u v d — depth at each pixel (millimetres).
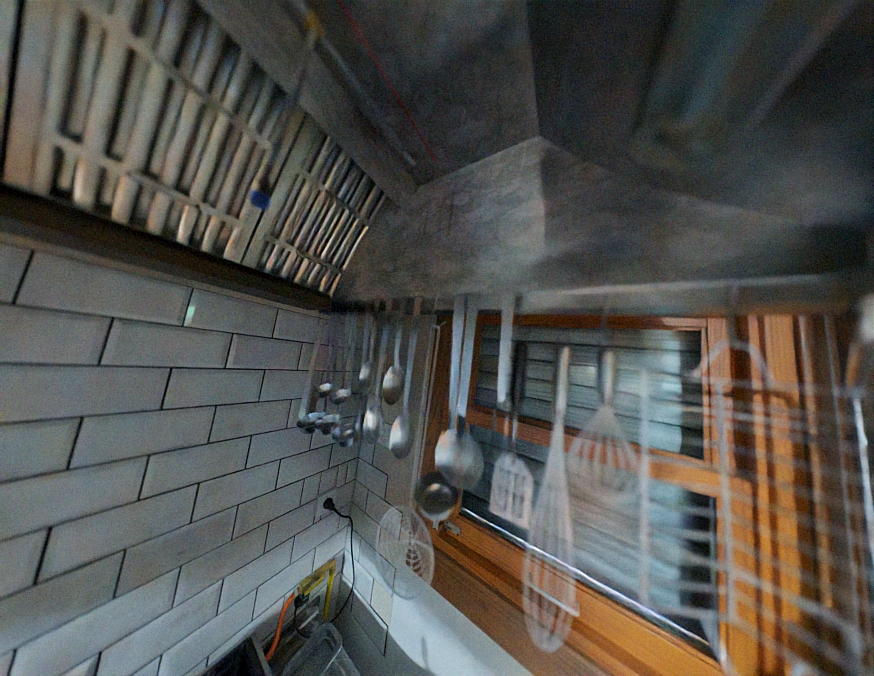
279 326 677
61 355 368
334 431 566
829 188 210
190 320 508
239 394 595
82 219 311
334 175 510
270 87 369
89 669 398
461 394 403
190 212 397
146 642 458
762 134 210
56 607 368
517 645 521
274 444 676
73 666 384
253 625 635
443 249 557
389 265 668
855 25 140
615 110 291
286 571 716
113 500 419
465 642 599
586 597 500
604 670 437
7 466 331
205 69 318
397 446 478
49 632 365
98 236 323
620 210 353
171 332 482
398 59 368
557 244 401
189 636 518
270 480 668
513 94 395
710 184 276
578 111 336
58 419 370
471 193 538
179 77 292
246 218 455
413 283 596
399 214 686
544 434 613
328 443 843
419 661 660
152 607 465
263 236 493
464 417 393
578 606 496
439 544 692
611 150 340
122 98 303
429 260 578
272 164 309
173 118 342
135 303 436
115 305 415
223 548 572
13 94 252
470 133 478
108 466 415
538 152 455
